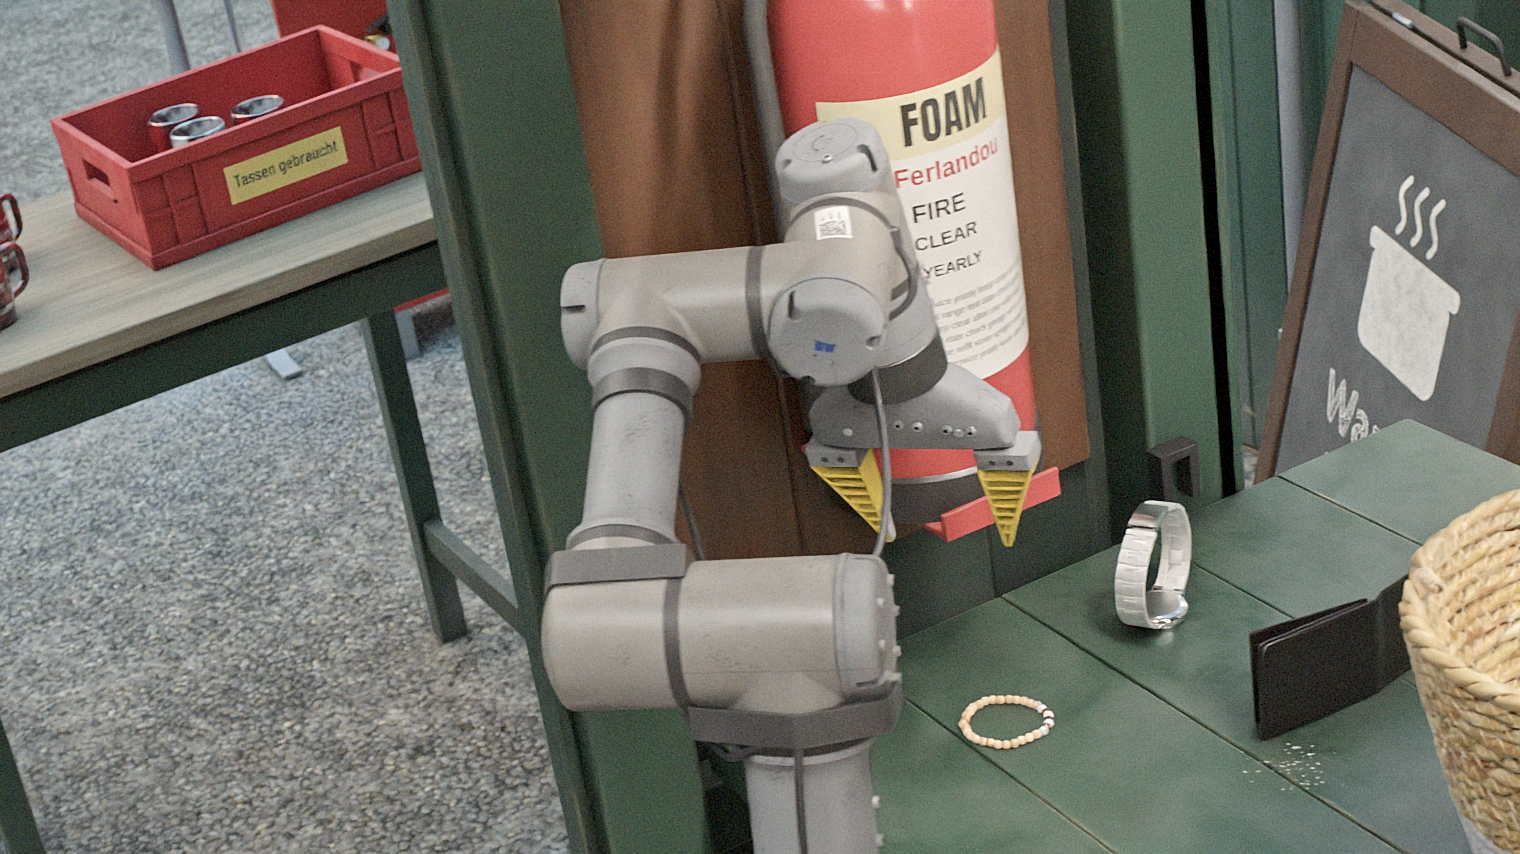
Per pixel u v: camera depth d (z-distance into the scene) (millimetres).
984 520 1573
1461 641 1332
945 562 1827
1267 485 1837
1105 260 1759
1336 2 3159
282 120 2932
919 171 1475
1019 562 1856
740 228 1638
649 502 1276
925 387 1439
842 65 1453
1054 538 1861
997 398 1447
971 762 1606
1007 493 1484
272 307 2888
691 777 1714
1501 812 1242
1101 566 1785
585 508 1295
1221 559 1759
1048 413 1799
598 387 1329
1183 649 1668
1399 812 1467
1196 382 1786
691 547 1714
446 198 1507
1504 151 2388
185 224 2927
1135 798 1535
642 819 1710
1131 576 1658
